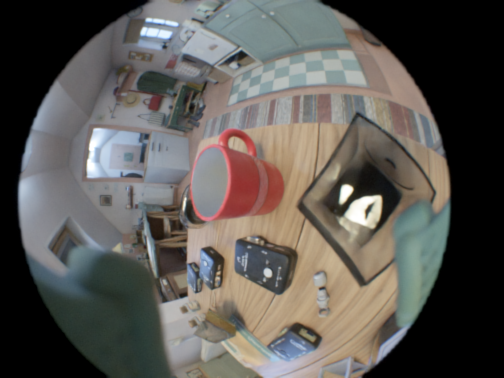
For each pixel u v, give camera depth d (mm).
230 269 251
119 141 3317
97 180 1554
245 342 203
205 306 348
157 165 1871
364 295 74
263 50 758
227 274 259
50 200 411
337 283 106
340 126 106
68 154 909
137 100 1562
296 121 844
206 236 319
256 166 133
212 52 858
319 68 574
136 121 1768
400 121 221
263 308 185
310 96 716
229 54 904
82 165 1241
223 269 269
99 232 1338
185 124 2446
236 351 226
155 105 1804
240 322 224
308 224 144
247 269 181
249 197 126
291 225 161
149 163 1782
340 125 106
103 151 2981
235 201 117
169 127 2166
